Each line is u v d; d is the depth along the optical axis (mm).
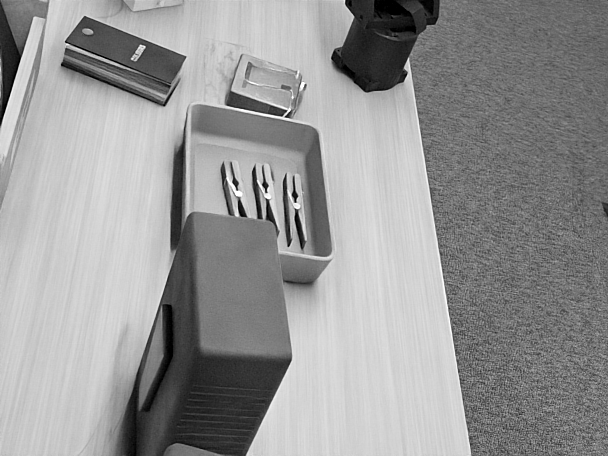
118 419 611
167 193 757
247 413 516
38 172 732
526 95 2740
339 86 922
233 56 904
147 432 567
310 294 730
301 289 731
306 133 816
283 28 960
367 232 795
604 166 2614
